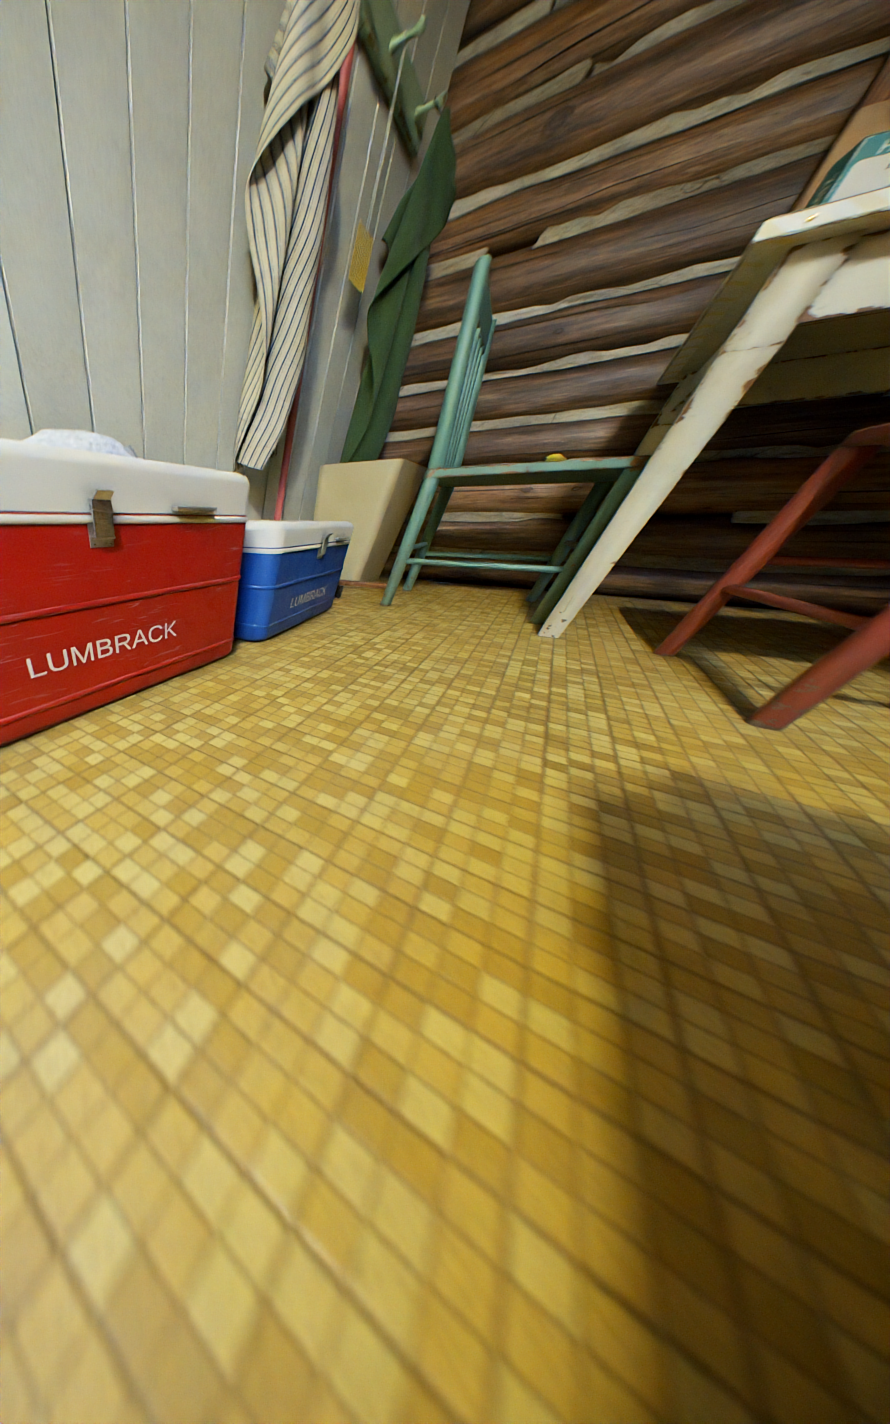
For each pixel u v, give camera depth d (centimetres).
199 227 71.0
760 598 56.5
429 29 89.4
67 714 47.6
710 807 34.7
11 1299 12.7
